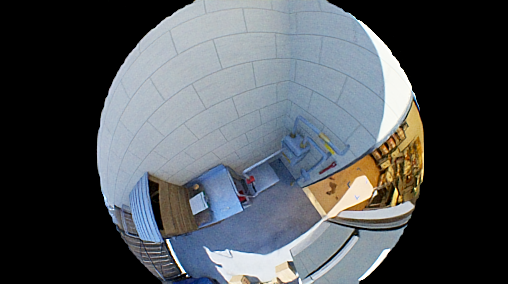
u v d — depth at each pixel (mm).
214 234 1276
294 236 1170
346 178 1536
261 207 1541
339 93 352
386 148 993
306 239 1039
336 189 1475
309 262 498
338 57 207
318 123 637
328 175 777
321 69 349
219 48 266
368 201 1076
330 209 1299
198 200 888
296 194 1586
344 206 1244
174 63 194
